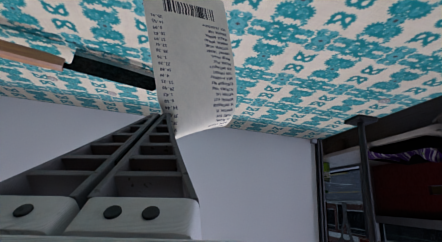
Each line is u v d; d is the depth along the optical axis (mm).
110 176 79
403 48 403
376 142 1338
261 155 901
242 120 817
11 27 443
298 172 908
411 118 1395
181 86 160
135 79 520
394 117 1506
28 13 403
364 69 471
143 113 839
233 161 874
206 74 175
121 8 373
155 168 93
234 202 832
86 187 75
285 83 551
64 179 83
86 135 807
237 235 802
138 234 57
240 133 911
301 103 646
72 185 83
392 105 609
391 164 1649
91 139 806
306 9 343
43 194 85
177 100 155
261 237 814
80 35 447
